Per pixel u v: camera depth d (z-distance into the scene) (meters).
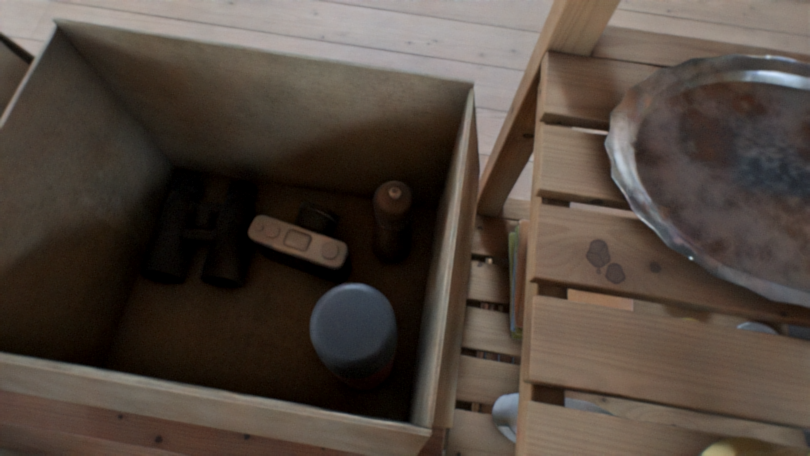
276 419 0.360
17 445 0.978
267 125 0.560
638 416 0.657
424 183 0.632
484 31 1.421
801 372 0.323
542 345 0.325
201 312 0.639
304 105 0.510
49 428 0.585
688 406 0.313
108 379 0.332
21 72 0.505
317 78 0.464
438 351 0.350
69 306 0.530
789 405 0.315
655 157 0.380
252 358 0.619
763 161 0.382
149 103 0.557
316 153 0.604
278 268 0.665
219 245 0.620
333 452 0.585
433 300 0.463
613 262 0.348
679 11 1.473
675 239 0.345
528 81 0.473
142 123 0.605
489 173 0.643
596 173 0.375
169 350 0.620
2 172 0.418
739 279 0.334
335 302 0.383
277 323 0.637
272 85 0.486
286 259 0.629
